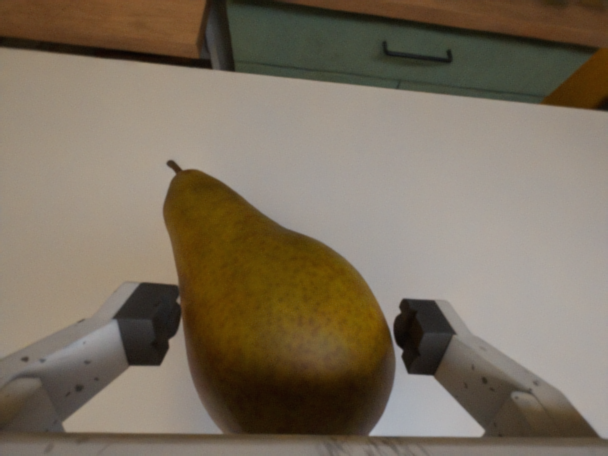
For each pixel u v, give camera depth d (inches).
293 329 2.89
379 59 27.43
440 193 17.74
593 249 17.61
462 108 20.93
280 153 17.34
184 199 4.61
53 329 12.33
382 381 3.22
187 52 19.82
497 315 15.17
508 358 2.86
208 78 18.89
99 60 18.28
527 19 22.83
